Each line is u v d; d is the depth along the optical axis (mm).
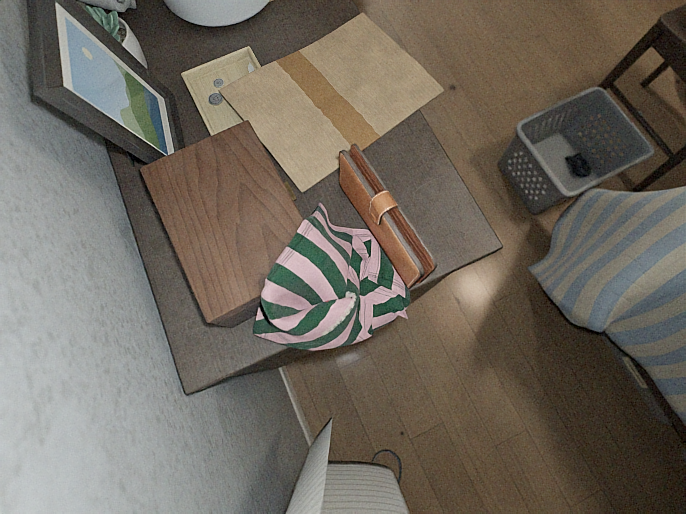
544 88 1558
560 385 1218
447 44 1622
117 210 502
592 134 1378
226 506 441
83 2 585
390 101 551
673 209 812
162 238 493
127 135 403
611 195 1027
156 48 584
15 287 273
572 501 1123
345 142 529
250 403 709
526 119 1231
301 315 400
